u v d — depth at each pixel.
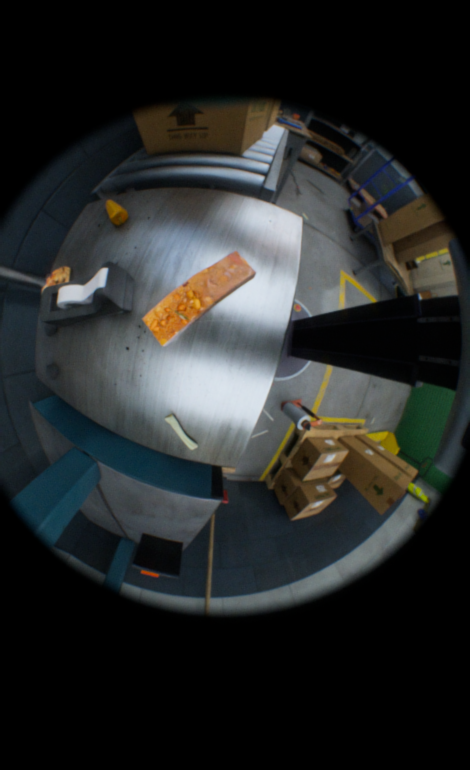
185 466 0.275
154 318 0.148
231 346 0.168
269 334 0.169
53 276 0.109
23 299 0.108
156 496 0.189
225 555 0.321
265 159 0.132
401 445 1.025
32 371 0.175
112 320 0.156
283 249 0.158
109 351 0.160
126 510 0.197
